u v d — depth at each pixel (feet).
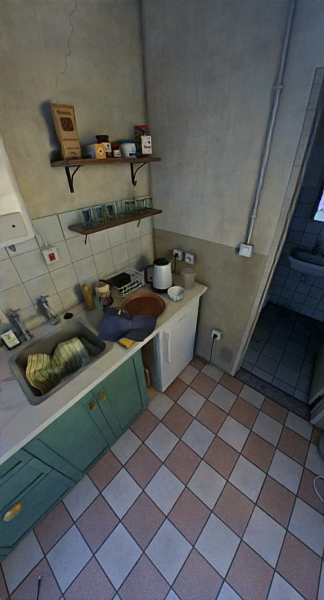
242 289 4.319
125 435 4.666
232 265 4.213
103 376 2.921
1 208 2.137
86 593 2.606
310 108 2.309
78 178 3.374
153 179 4.529
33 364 3.267
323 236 6.423
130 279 4.839
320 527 3.116
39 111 2.564
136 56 3.229
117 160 3.151
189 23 2.629
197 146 3.520
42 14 2.120
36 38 2.188
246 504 3.513
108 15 2.636
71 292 4.113
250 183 3.241
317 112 2.405
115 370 3.225
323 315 7.564
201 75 2.906
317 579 2.613
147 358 4.626
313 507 3.365
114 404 3.652
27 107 2.444
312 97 2.242
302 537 3.038
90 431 3.357
